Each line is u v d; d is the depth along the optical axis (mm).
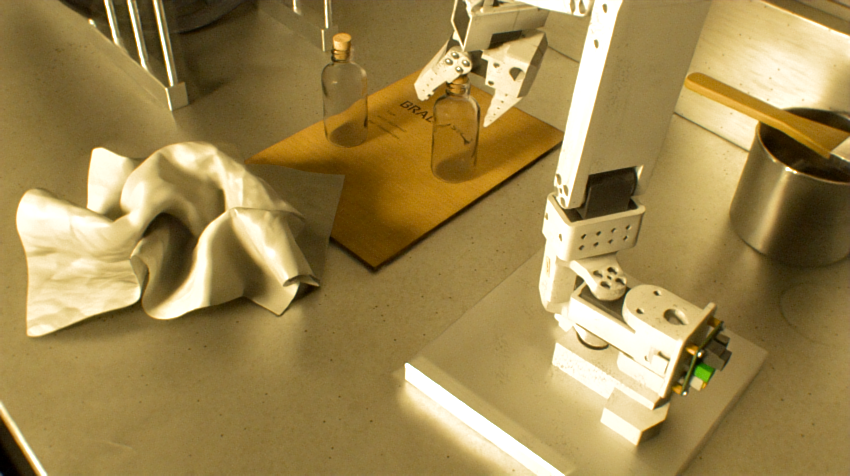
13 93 812
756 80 738
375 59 882
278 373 568
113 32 843
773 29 705
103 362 570
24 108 794
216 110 802
